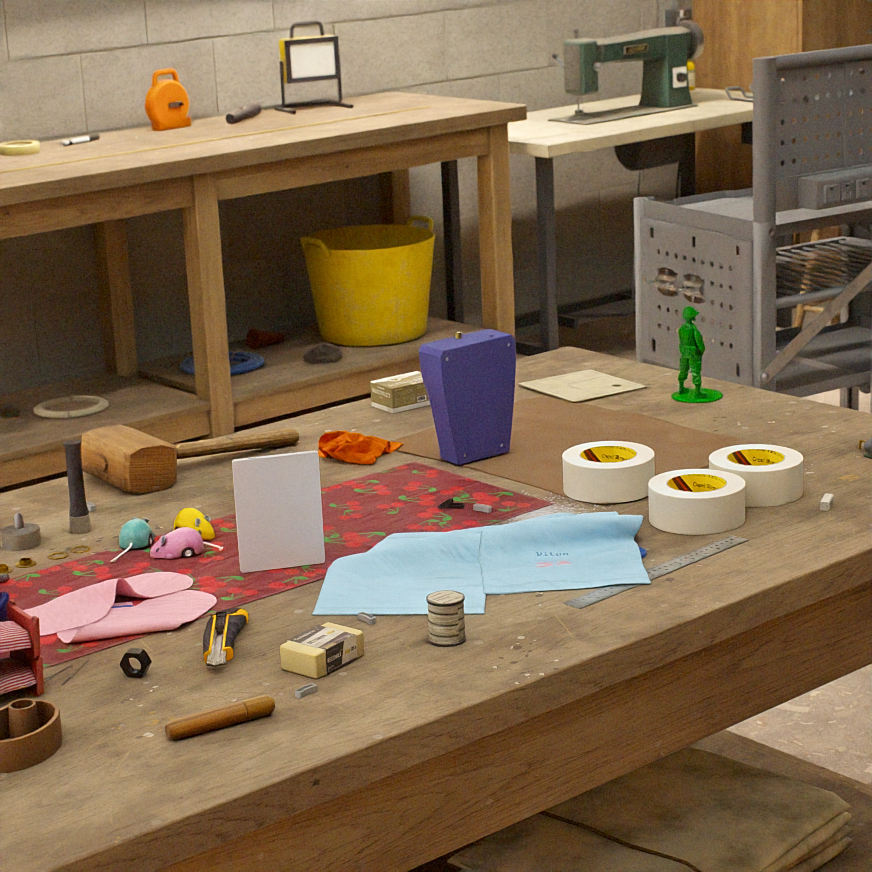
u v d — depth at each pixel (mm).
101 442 2975
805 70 4244
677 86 6754
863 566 2602
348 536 2729
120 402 5653
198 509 2871
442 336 6226
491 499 2853
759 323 4316
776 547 2620
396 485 2933
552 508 2808
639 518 2643
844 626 2687
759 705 2601
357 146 5719
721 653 2533
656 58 6733
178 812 1978
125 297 5922
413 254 6072
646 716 2463
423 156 5947
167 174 5334
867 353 4757
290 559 2619
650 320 4630
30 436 5366
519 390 3402
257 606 2499
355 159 5789
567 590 2505
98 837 1936
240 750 2107
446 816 2275
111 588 2509
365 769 2112
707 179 7499
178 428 5567
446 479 2950
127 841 1932
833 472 2907
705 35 7359
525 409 3285
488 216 6170
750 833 2903
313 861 2159
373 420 3267
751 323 4332
